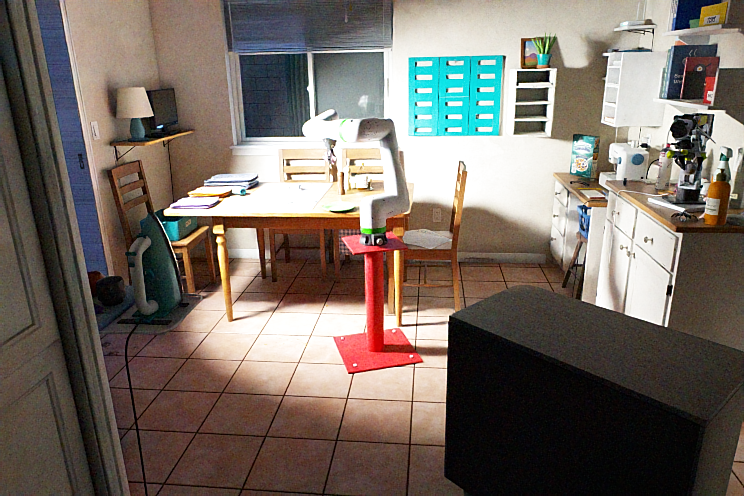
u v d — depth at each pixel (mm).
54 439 1245
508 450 1736
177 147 4507
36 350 1172
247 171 4507
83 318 1276
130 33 3924
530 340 1628
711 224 2288
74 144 3420
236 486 2152
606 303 3219
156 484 2171
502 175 4295
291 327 3462
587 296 3488
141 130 3746
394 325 3460
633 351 1554
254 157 4464
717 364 1479
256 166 4486
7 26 1052
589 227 3555
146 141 3746
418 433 2440
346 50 4149
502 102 4124
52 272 1212
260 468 2246
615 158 3627
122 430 2502
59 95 3332
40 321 1183
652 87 3436
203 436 2450
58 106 3354
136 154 4028
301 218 3285
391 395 2726
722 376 1423
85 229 3598
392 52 4171
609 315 1778
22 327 1141
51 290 1227
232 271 4442
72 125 3383
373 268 2954
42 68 1121
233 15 4165
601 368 1472
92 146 3503
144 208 4153
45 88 1131
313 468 2240
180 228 3728
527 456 1682
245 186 3856
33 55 1103
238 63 4345
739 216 2335
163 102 4110
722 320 2387
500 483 1796
